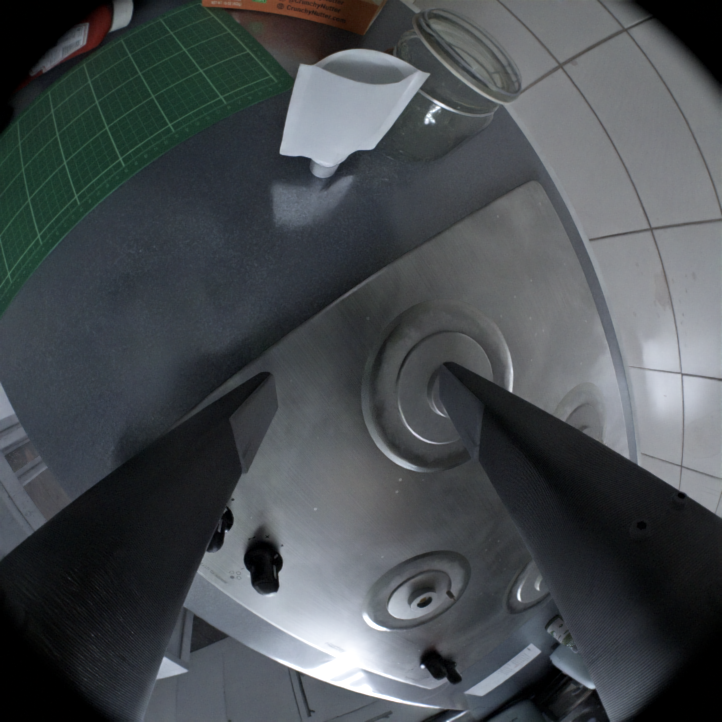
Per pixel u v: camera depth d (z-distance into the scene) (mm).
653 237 237
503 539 316
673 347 282
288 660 258
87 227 172
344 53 109
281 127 214
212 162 201
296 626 248
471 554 303
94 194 167
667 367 304
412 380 254
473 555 304
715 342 213
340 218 238
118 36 127
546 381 309
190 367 214
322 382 237
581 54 152
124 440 199
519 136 288
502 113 279
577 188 289
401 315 251
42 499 792
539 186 289
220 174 205
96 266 180
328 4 173
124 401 198
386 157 244
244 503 225
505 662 403
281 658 255
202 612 225
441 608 299
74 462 182
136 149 174
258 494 229
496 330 279
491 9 172
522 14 155
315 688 678
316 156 197
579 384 329
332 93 121
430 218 261
